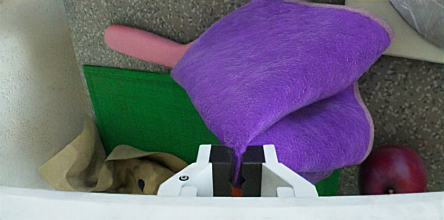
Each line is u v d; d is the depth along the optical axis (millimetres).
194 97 165
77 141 397
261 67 161
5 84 503
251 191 129
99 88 363
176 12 267
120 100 352
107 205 87
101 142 404
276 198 90
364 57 163
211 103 153
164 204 88
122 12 299
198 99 161
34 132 568
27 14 517
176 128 324
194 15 260
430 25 161
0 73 492
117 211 85
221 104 149
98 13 316
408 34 171
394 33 168
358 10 173
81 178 350
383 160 188
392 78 202
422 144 209
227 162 124
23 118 544
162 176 333
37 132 574
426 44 168
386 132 220
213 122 146
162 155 342
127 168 402
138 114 346
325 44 160
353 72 162
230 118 141
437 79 187
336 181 255
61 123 621
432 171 213
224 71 169
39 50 552
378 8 174
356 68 162
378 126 221
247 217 82
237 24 201
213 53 188
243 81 156
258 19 198
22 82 532
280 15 195
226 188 129
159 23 282
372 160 194
